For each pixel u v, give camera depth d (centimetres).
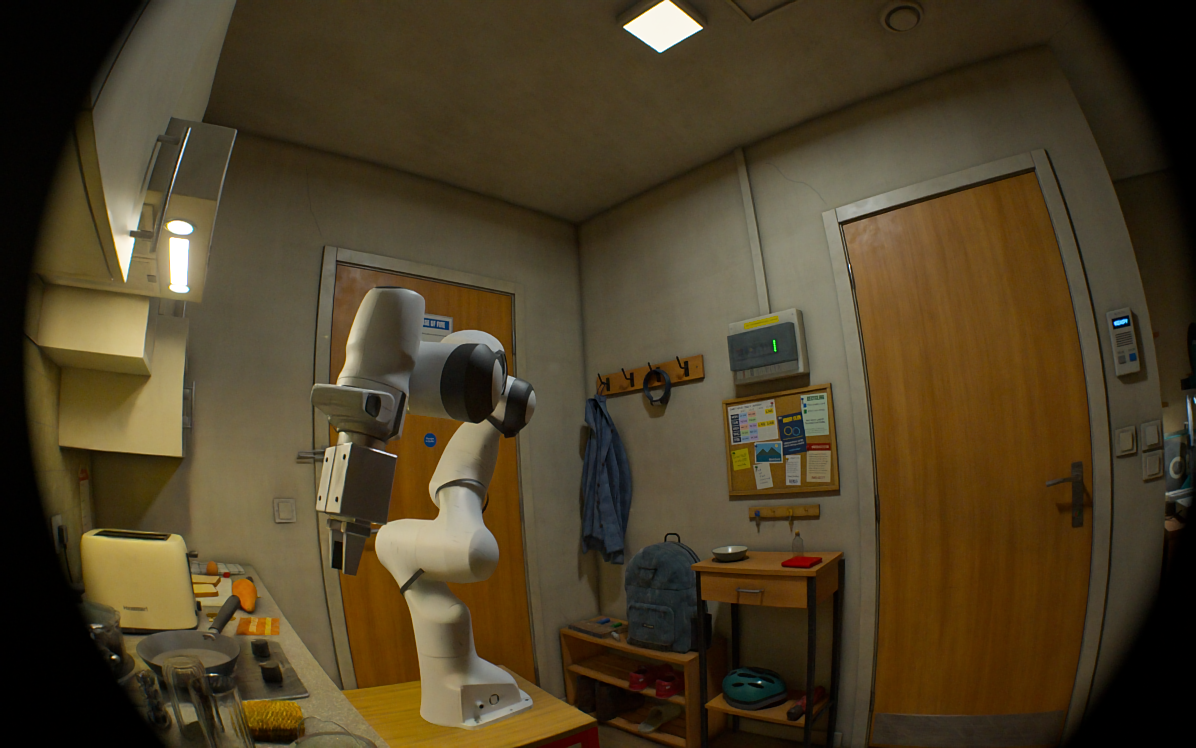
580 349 268.9
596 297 267.2
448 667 78.2
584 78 162.8
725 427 206.5
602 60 154.0
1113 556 96.4
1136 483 94.8
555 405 250.7
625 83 167.0
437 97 162.9
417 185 212.8
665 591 189.8
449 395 60.9
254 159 156.9
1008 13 107.7
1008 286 134.3
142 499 111.6
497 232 242.1
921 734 129.8
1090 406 110.7
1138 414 97.3
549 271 262.4
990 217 138.8
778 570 155.4
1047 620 109.1
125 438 82.1
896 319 163.1
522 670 206.2
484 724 75.5
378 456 50.2
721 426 209.7
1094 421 108.3
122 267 37.1
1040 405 124.1
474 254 230.6
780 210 197.9
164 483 119.2
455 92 161.9
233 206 150.1
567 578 235.9
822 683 162.5
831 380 178.6
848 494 169.1
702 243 223.9
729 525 201.9
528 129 190.6
